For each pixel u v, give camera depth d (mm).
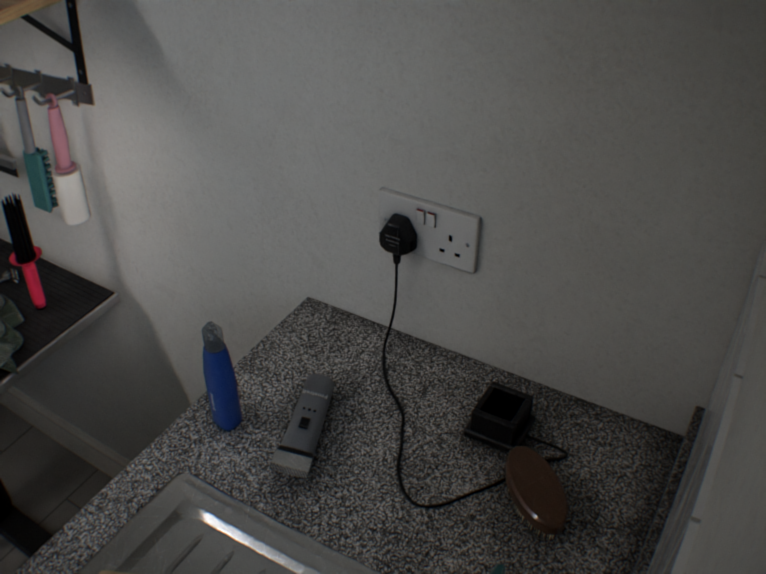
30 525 1833
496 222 964
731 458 403
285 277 1229
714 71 717
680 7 701
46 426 2134
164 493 901
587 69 793
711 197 792
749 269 809
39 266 1515
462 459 955
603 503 893
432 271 1062
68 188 1301
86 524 862
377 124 978
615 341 962
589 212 886
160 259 1386
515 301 1014
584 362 1006
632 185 837
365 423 1006
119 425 1870
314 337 1143
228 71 1060
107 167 1328
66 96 1251
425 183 989
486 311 1049
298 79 1004
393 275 1104
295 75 1003
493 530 867
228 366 935
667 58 738
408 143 969
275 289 1257
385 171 1013
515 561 832
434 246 1025
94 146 1317
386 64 922
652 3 715
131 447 1902
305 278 1205
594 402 1032
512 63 836
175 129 1181
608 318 949
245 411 1021
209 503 894
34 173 1358
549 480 878
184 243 1322
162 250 1368
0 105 1418
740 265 813
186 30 1059
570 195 887
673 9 706
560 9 771
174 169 1233
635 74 766
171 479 920
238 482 924
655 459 946
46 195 1375
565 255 935
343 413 1020
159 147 1224
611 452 959
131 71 1164
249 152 1124
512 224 953
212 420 1007
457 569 825
